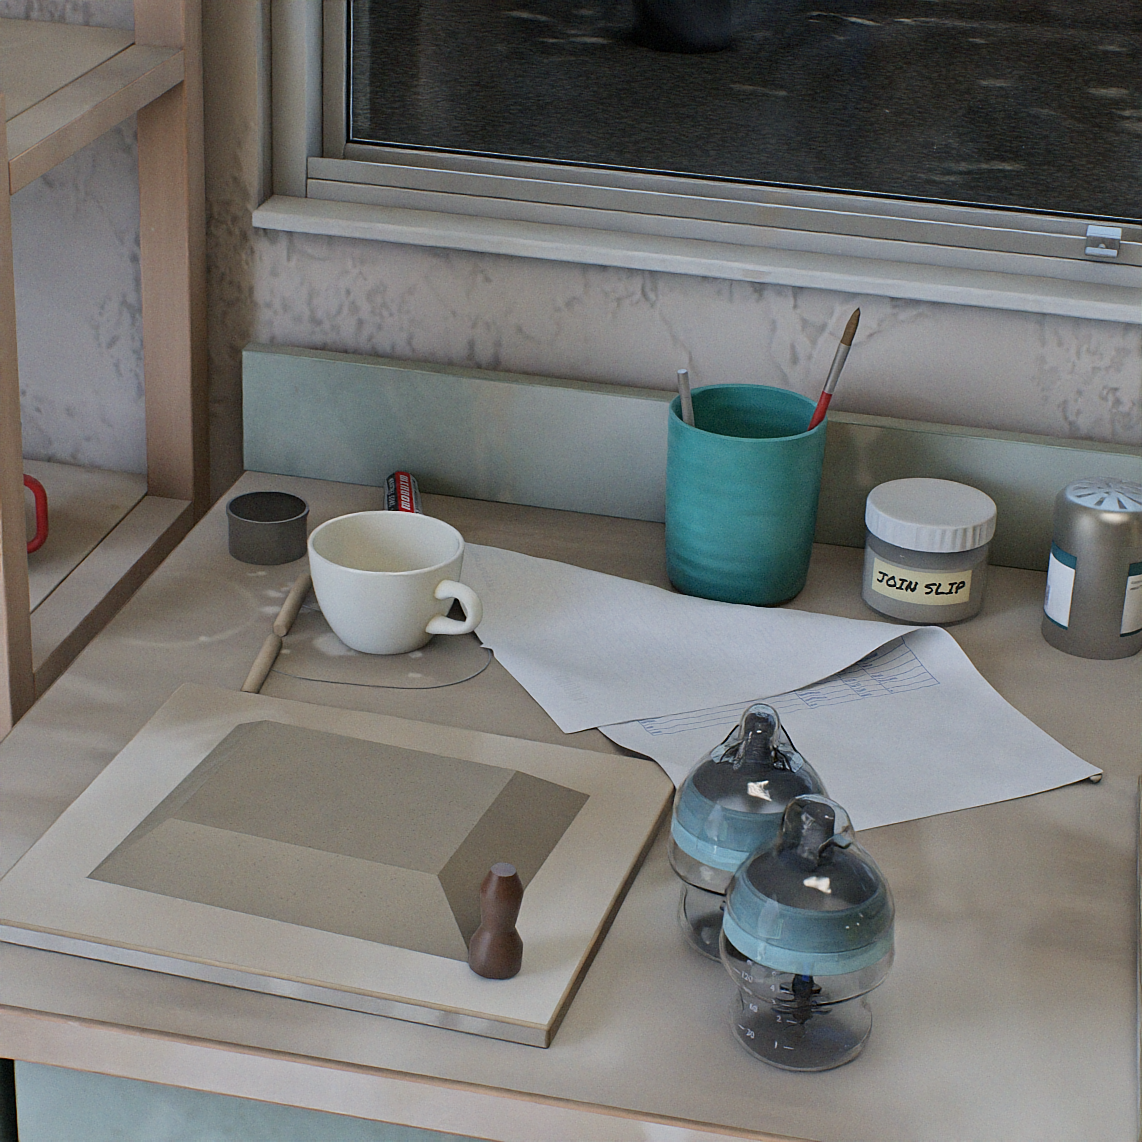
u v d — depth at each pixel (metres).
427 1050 1.259
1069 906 1.400
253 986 1.294
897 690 1.616
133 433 1.937
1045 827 1.474
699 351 1.816
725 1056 1.264
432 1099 1.242
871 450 1.776
